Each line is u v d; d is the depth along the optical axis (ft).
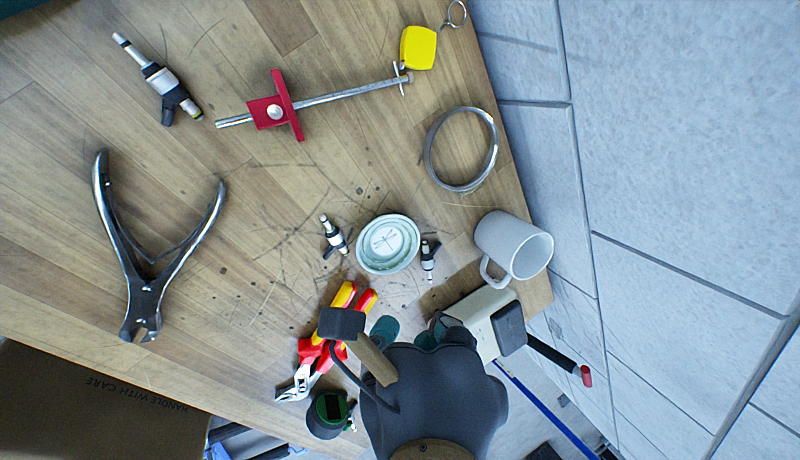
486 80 1.186
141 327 1.085
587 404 3.721
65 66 0.735
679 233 0.942
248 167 0.993
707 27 0.583
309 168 1.072
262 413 1.525
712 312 1.031
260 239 1.118
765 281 0.803
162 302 1.081
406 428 0.519
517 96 1.191
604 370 2.372
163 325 1.120
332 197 1.154
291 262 1.210
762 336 0.920
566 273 1.840
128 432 1.529
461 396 0.552
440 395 0.554
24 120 0.748
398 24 0.977
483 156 1.345
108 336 1.060
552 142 1.186
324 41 0.919
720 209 0.784
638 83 0.761
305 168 1.066
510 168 1.439
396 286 1.493
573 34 0.827
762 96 0.578
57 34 0.707
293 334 1.376
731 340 1.037
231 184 0.996
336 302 1.292
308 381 1.483
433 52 1.004
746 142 0.646
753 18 0.524
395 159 1.186
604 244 1.317
